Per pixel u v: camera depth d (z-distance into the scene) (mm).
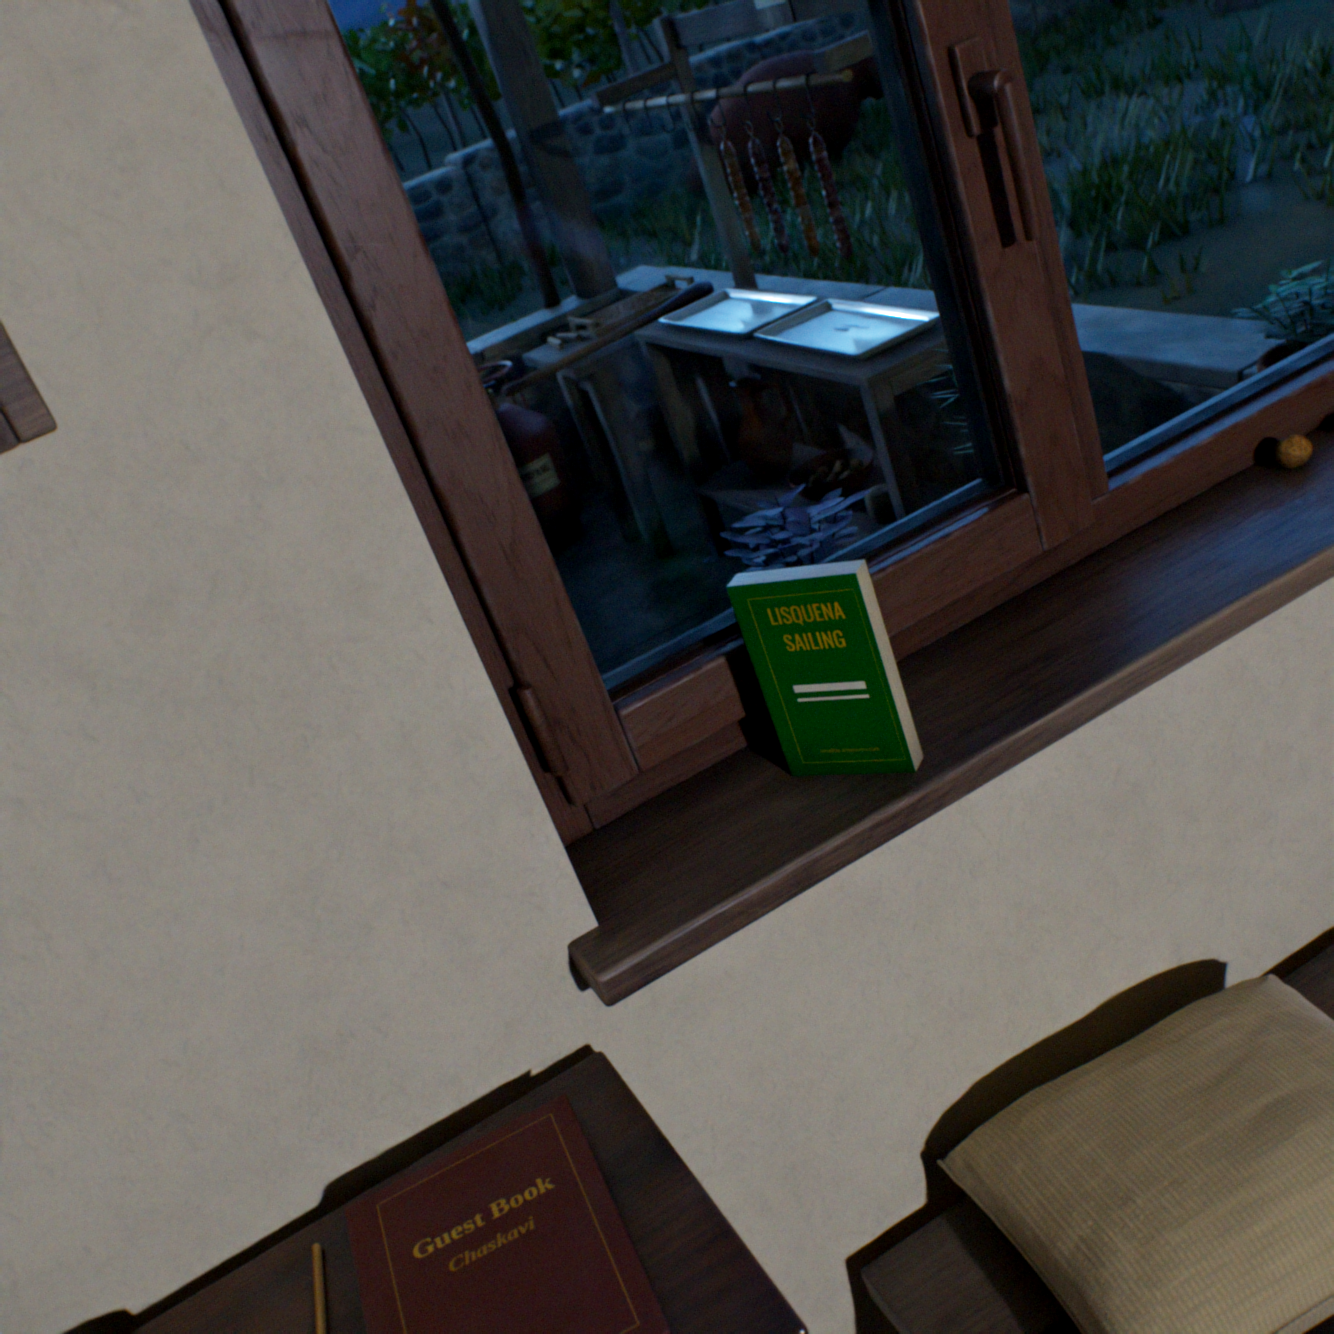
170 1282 1037
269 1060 1019
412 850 1019
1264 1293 1045
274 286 873
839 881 1190
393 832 1009
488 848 1044
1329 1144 1089
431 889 1034
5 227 805
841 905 1198
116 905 942
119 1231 1009
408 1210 988
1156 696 1281
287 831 976
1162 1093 1180
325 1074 1041
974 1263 1254
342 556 938
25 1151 963
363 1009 1039
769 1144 1240
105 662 895
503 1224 947
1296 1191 1071
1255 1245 1057
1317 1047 1181
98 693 898
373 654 966
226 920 976
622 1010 1135
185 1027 986
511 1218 950
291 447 905
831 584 1079
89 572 876
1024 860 1271
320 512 924
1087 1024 1366
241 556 911
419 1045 1067
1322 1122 1104
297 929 1000
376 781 993
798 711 1158
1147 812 1318
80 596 878
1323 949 1483
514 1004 1092
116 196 824
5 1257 979
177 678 916
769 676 1151
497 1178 986
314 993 1019
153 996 970
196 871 958
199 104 828
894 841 1202
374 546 945
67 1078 961
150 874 945
